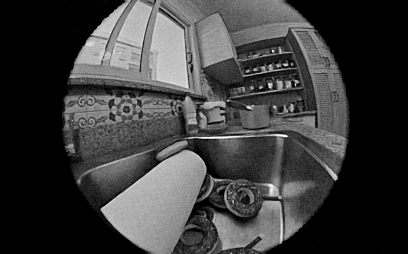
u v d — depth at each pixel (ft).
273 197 0.529
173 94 1.571
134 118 0.987
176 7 1.604
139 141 0.959
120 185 0.458
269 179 0.727
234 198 0.525
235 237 0.301
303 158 0.338
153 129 1.157
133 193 0.280
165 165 0.560
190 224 0.401
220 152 1.017
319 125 2.076
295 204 0.262
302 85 2.817
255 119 1.118
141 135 0.993
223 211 0.553
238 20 3.501
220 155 1.018
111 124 0.686
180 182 0.461
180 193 0.400
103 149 0.575
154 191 0.332
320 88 1.891
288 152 0.573
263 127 1.104
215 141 1.046
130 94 0.943
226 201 0.528
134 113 0.991
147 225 0.174
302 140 0.431
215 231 0.328
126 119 0.892
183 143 0.778
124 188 0.476
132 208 0.205
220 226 0.413
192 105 1.535
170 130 1.422
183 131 1.685
